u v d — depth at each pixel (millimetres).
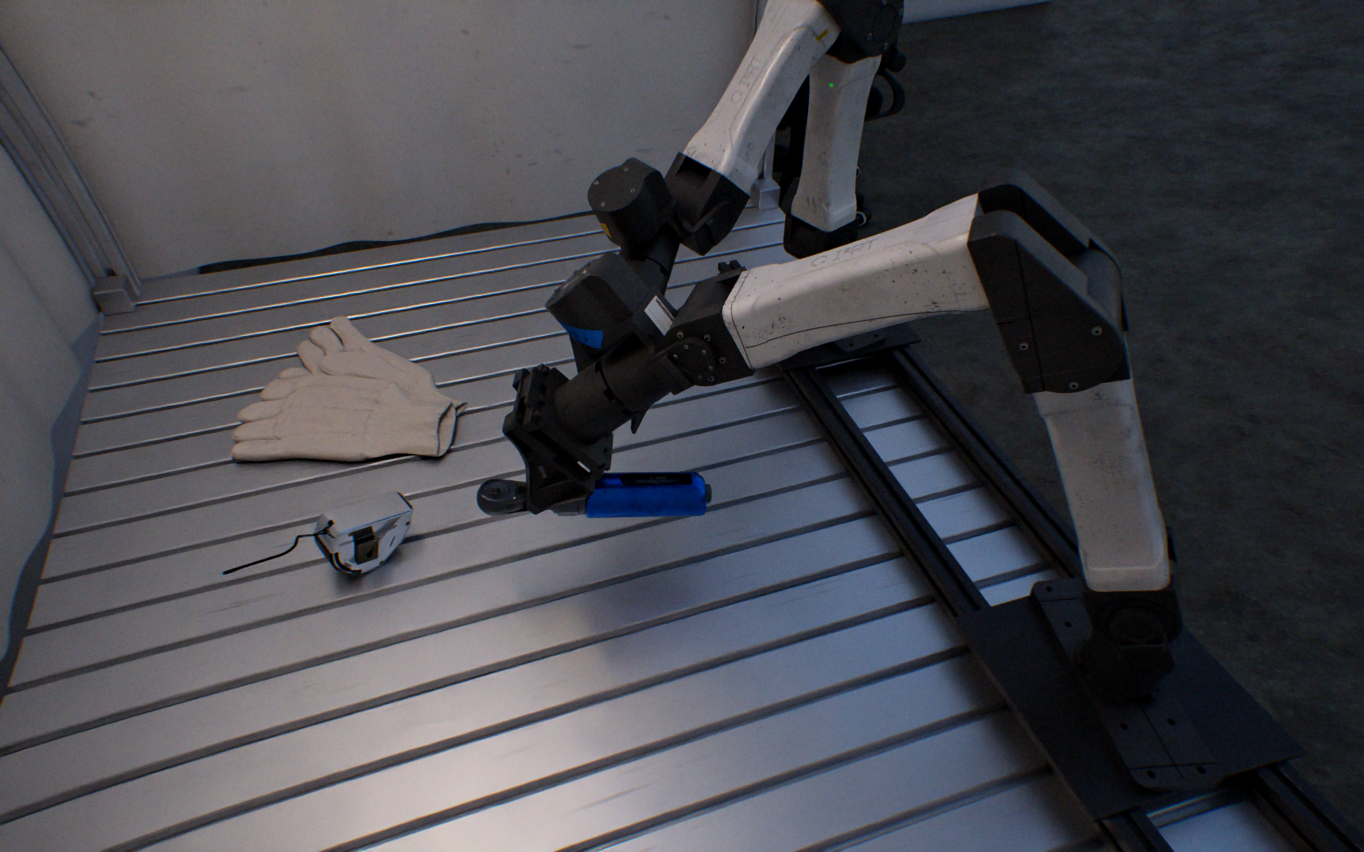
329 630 854
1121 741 727
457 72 1265
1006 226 518
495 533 945
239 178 1257
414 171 1327
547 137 1355
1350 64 4123
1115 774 717
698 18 1324
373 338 1198
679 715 790
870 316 601
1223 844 718
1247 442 2333
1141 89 4036
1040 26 4646
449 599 881
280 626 858
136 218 1243
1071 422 598
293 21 1164
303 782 745
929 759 763
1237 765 727
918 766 758
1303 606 1954
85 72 1129
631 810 728
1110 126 3756
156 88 1164
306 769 753
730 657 841
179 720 786
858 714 793
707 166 885
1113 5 4860
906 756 764
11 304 1023
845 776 751
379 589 891
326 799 734
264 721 785
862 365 1163
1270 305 2790
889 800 736
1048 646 804
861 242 603
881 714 793
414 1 1190
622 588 892
